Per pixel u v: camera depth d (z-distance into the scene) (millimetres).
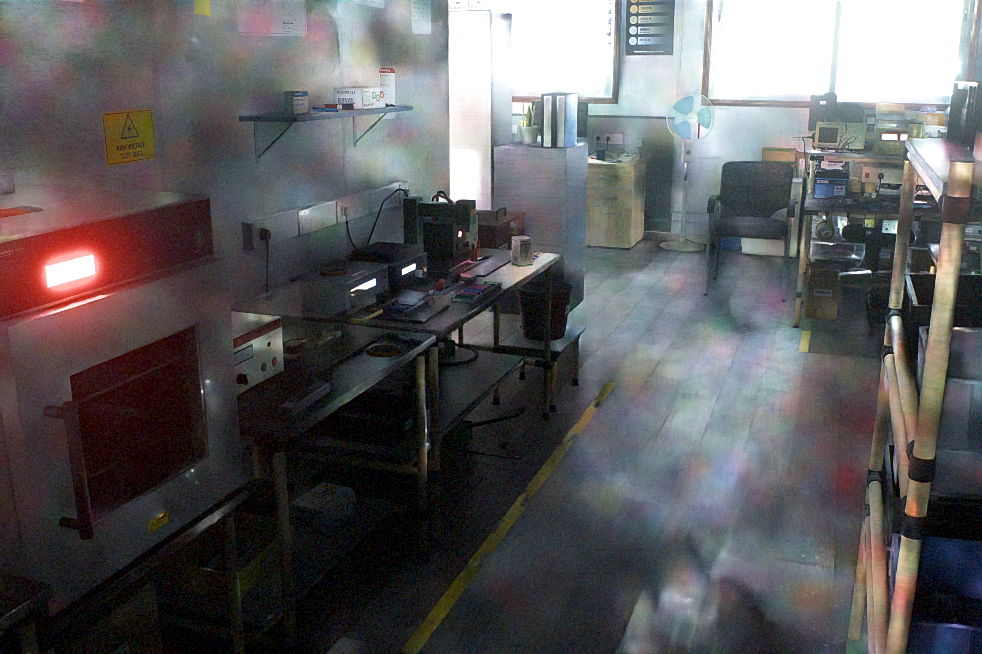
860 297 6461
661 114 8250
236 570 2137
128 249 1707
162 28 2616
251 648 2556
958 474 1326
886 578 1726
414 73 4178
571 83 8483
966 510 1790
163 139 2665
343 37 3563
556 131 5696
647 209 8504
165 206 1792
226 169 2958
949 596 1626
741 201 6724
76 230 1583
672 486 3554
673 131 8251
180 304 1822
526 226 5826
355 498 3003
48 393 1525
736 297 6453
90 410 2068
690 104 7781
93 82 2393
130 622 2075
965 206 1178
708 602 2781
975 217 1180
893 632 1352
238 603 2157
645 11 8076
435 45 4361
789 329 5672
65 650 1883
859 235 6408
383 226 4034
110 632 2011
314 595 2817
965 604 1647
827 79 7768
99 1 2384
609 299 6392
